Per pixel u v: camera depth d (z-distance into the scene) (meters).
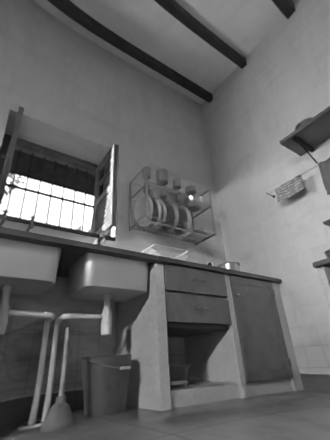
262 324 2.258
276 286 2.581
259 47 3.548
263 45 3.496
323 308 2.252
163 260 1.905
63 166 3.433
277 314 2.408
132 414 1.486
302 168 2.676
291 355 2.316
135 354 1.859
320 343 2.217
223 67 3.835
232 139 3.595
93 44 3.437
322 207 2.435
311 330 2.292
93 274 1.665
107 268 1.728
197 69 3.841
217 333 2.167
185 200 2.828
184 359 2.404
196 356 2.299
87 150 2.919
